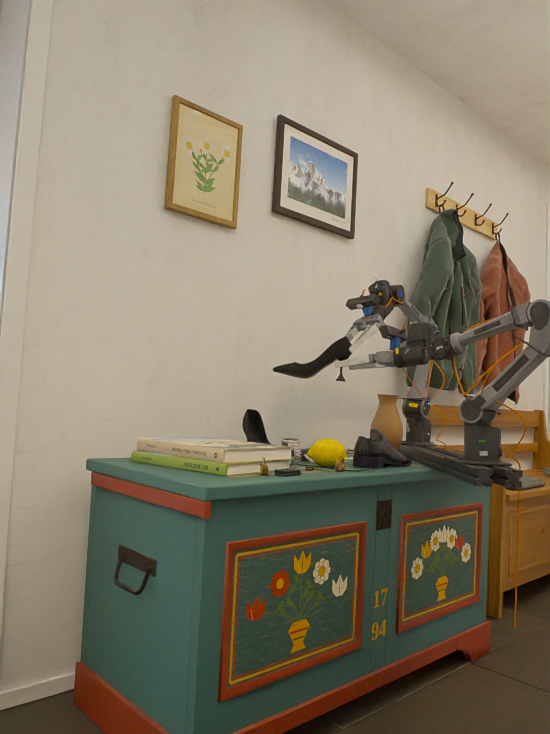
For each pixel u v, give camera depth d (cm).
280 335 204.8
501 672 174.3
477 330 148.3
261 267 199.1
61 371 151.6
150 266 169.9
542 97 282.6
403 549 157.1
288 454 146.3
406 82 259.0
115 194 162.6
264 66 201.2
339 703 138.1
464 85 276.4
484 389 144.4
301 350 211.7
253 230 196.9
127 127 165.3
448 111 282.8
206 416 182.8
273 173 203.5
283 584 127.8
